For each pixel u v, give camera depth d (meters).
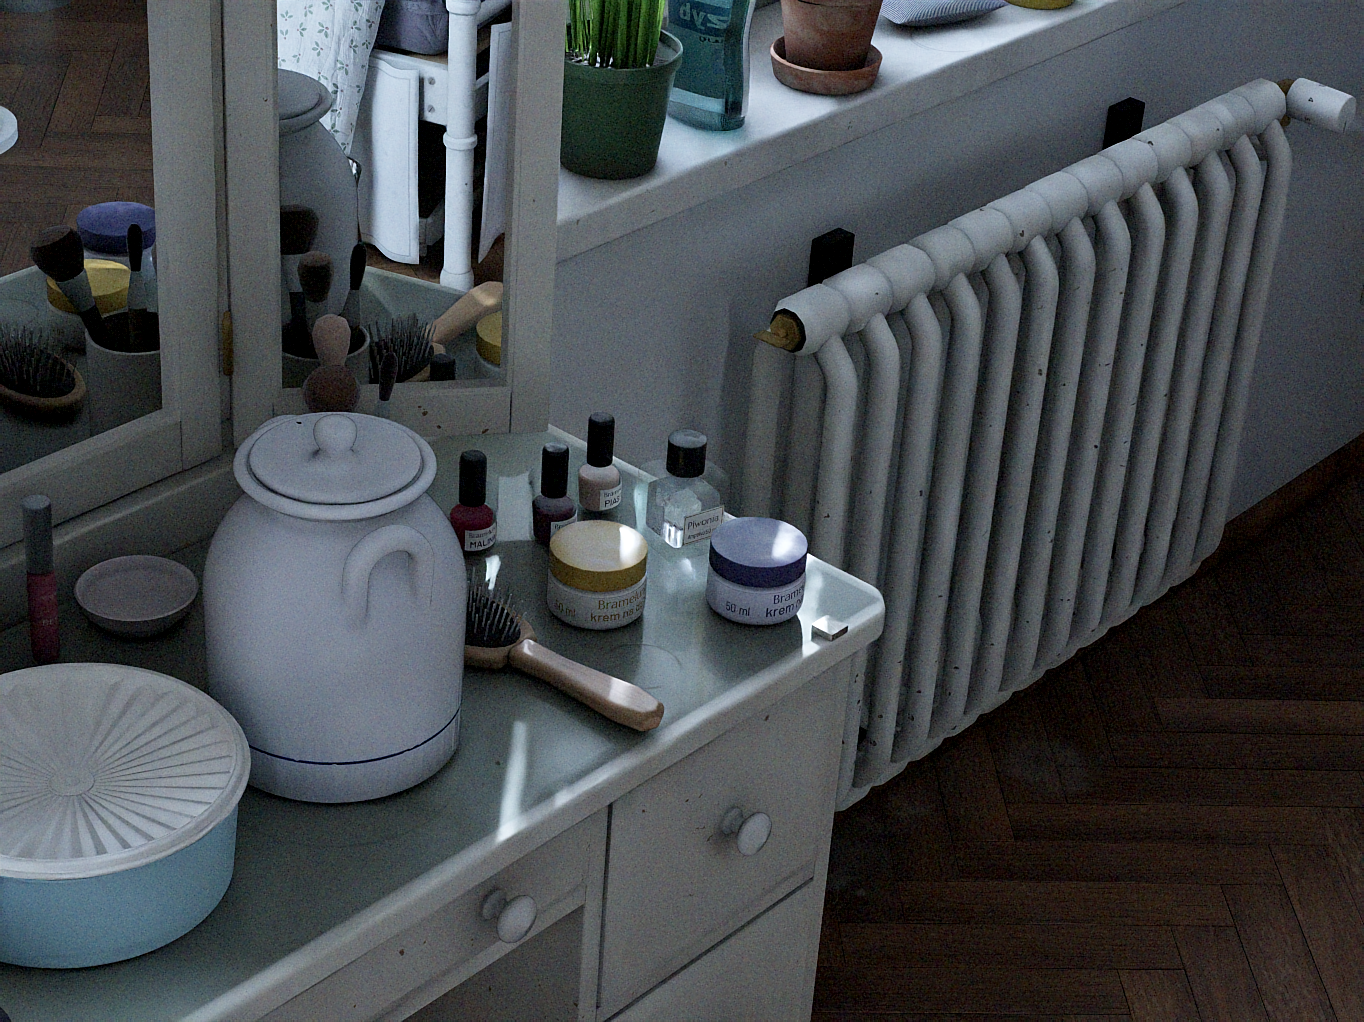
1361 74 3.228
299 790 1.643
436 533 1.627
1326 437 3.571
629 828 1.780
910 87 2.424
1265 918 2.817
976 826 2.921
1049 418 2.652
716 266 2.384
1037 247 2.520
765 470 2.428
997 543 2.673
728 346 2.445
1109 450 2.769
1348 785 3.027
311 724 1.617
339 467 1.604
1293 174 3.192
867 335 2.362
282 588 1.584
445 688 1.654
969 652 2.678
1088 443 2.711
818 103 2.361
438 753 1.674
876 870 2.845
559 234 2.129
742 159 2.274
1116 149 2.630
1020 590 2.757
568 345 2.267
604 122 2.162
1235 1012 2.688
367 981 1.621
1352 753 3.081
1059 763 3.029
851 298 2.341
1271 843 2.927
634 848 1.793
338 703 1.609
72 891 1.473
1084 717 3.109
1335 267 3.384
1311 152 3.206
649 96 2.159
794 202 2.437
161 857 1.480
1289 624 3.305
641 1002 1.888
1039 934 2.772
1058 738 3.070
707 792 1.836
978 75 2.502
